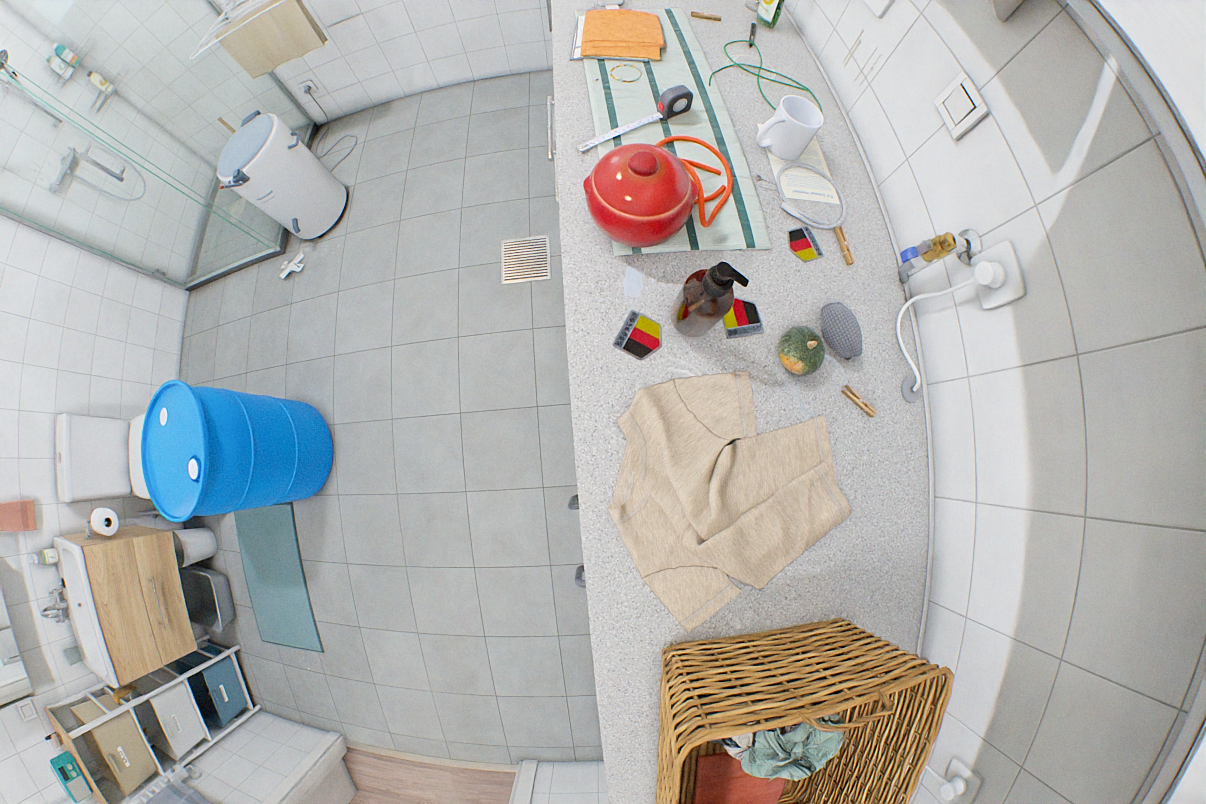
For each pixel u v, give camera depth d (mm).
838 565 528
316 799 1012
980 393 424
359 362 1452
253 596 1372
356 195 1504
